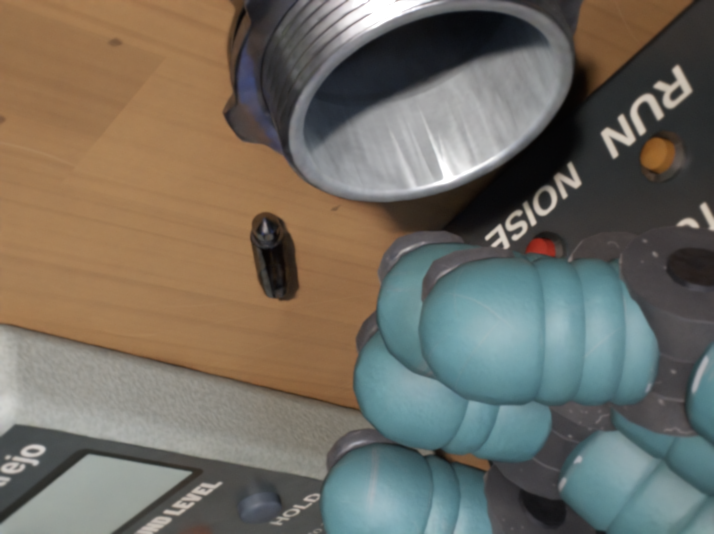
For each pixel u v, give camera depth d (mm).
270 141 224
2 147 281
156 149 295
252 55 206
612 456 139
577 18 219
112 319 345
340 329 380
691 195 280
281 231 325
